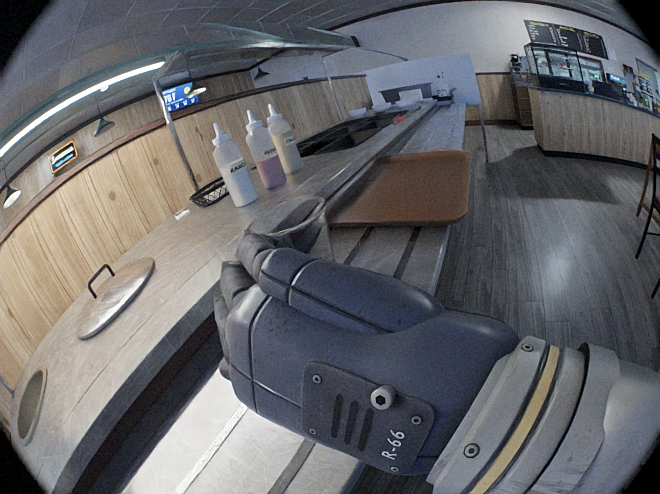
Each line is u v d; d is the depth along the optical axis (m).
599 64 1.878
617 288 0.773
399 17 3.723
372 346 0.069
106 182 0.662
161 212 0.884
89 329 0.314
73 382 0.214
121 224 0.736
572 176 1.839
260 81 6.078
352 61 4.837
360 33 4.310
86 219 0.605
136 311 0.344
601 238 1.093
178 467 0.165
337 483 0.145
